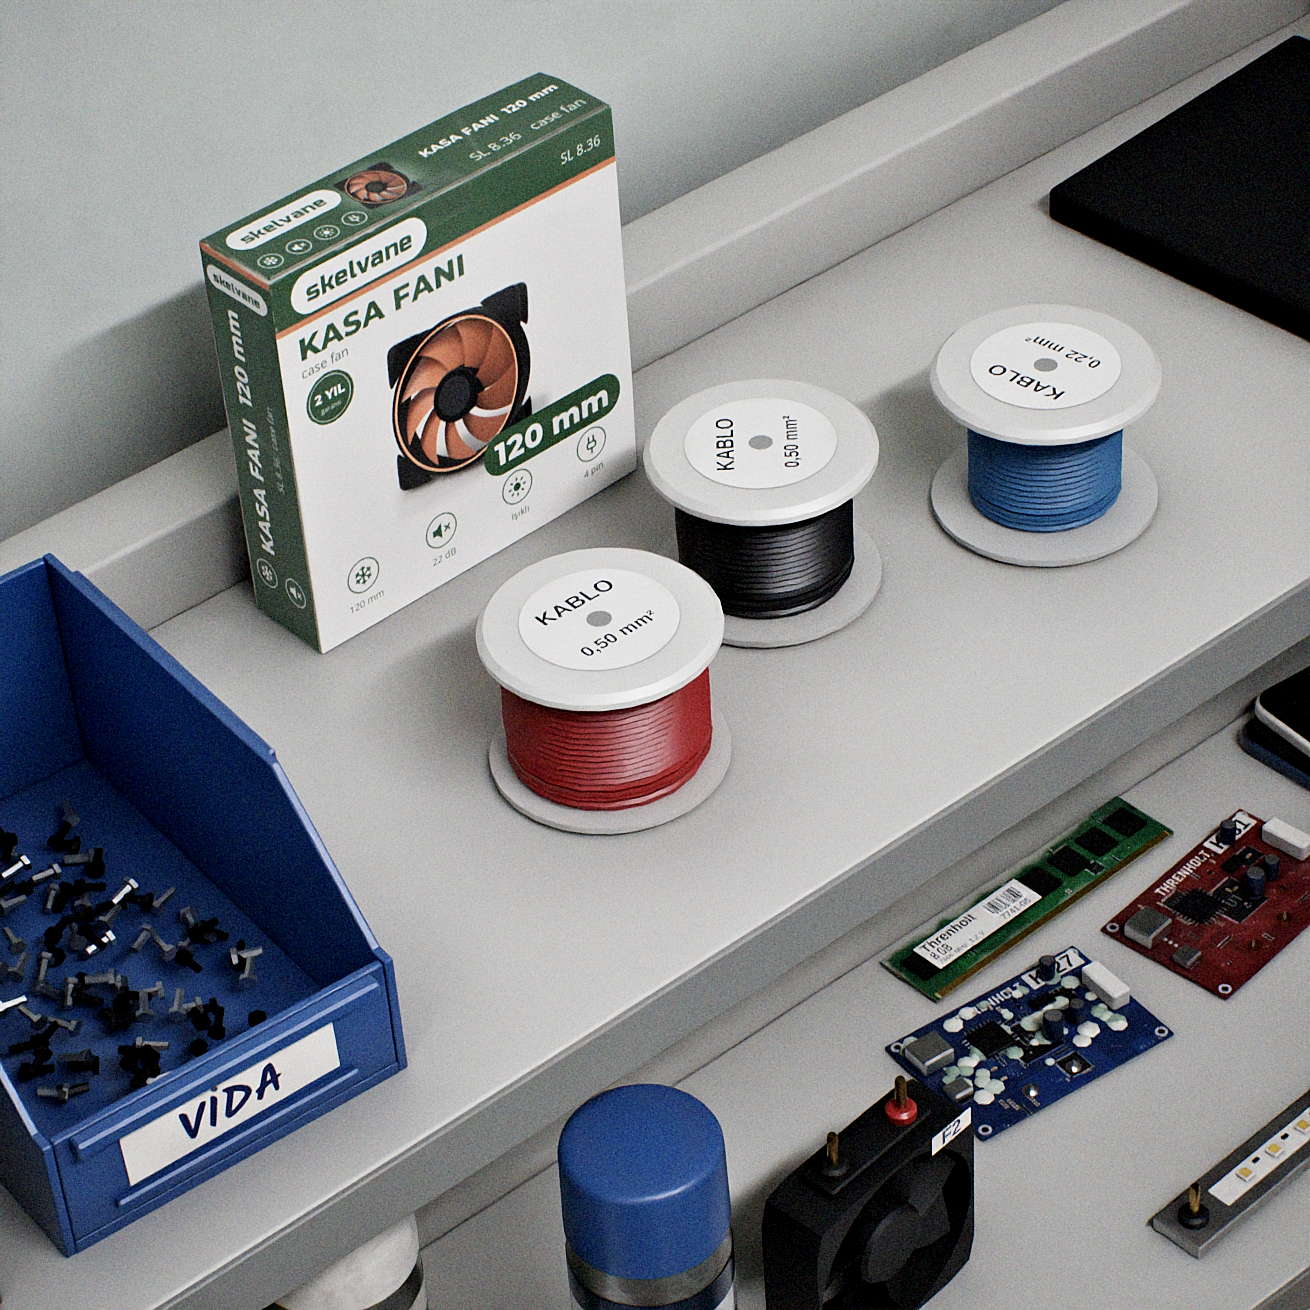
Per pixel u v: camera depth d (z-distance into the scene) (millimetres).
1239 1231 1346
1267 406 1180
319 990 999
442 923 1022
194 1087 927
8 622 1033
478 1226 1368
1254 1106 1392
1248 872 1467
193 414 1172
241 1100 947
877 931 1459
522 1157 1377
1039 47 1295
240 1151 957
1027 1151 1381
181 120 1114
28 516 1147
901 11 1299
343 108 1153
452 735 1081
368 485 1092
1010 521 1130
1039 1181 1369
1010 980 1445
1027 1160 1377
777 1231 1267
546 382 1125
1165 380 1194
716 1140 1157
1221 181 1257
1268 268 1217
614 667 1021
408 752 1077
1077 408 1100
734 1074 1419
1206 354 1204
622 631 1033
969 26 1326
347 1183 952
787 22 1264
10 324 1108
